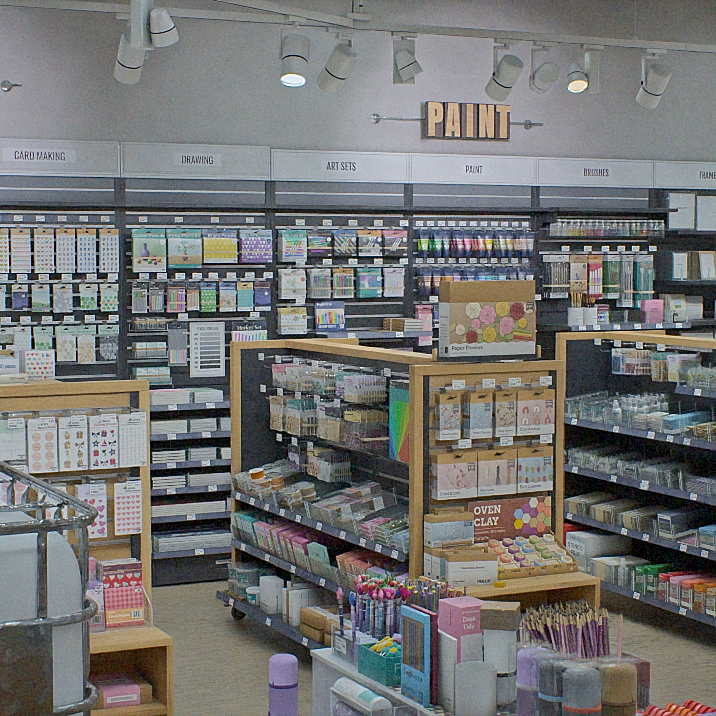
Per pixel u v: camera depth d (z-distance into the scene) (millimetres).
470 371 6070
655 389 8129
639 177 10255
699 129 10541
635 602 8096
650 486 7604
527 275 9866
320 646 6581
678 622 7659
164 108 8907
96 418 5184
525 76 9927
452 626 3220
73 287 8668
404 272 9551
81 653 3732
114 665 5310
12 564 3595
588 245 10126
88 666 3800
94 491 5142
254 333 9075
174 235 8808
